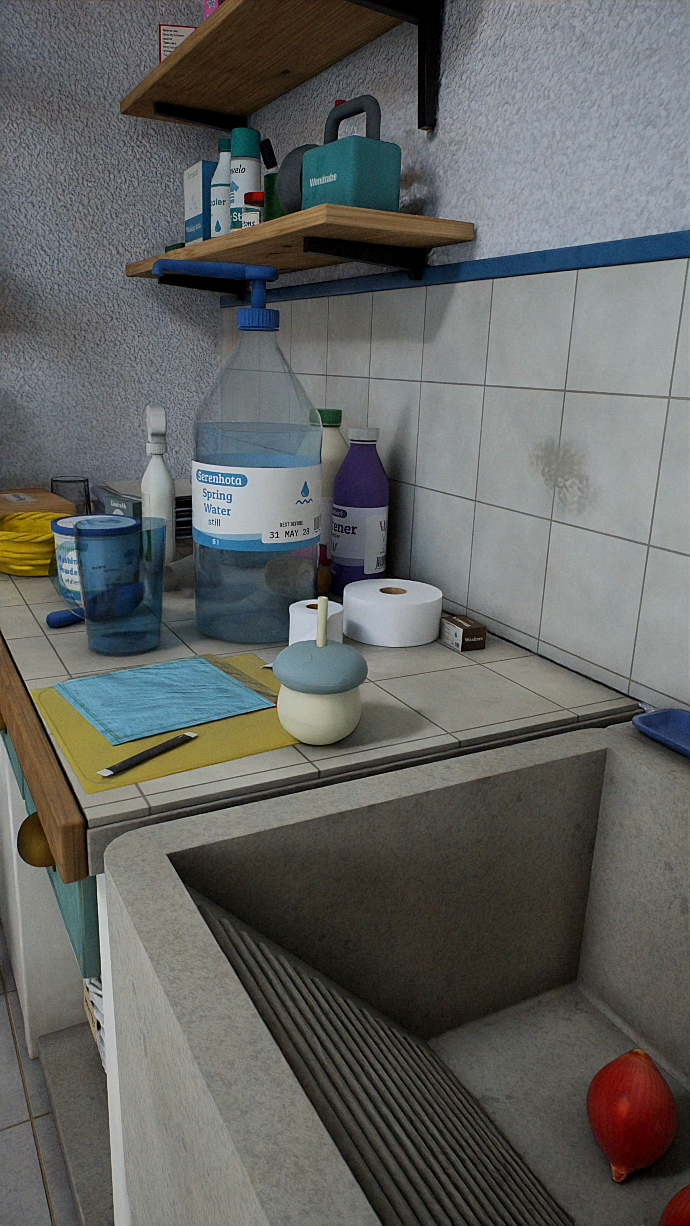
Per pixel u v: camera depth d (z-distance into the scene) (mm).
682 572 867
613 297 911
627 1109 667
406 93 1226
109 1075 776
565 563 1017
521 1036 818
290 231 1092
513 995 849
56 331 1797
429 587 1158
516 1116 731
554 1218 604
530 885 819
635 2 864
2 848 1675
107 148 1751
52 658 1004
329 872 697
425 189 1209
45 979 1518
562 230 985
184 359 1939
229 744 795
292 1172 379
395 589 1152
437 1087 671
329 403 1505
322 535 1355
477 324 1118
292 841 671
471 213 1125
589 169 939
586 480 973
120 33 1706
